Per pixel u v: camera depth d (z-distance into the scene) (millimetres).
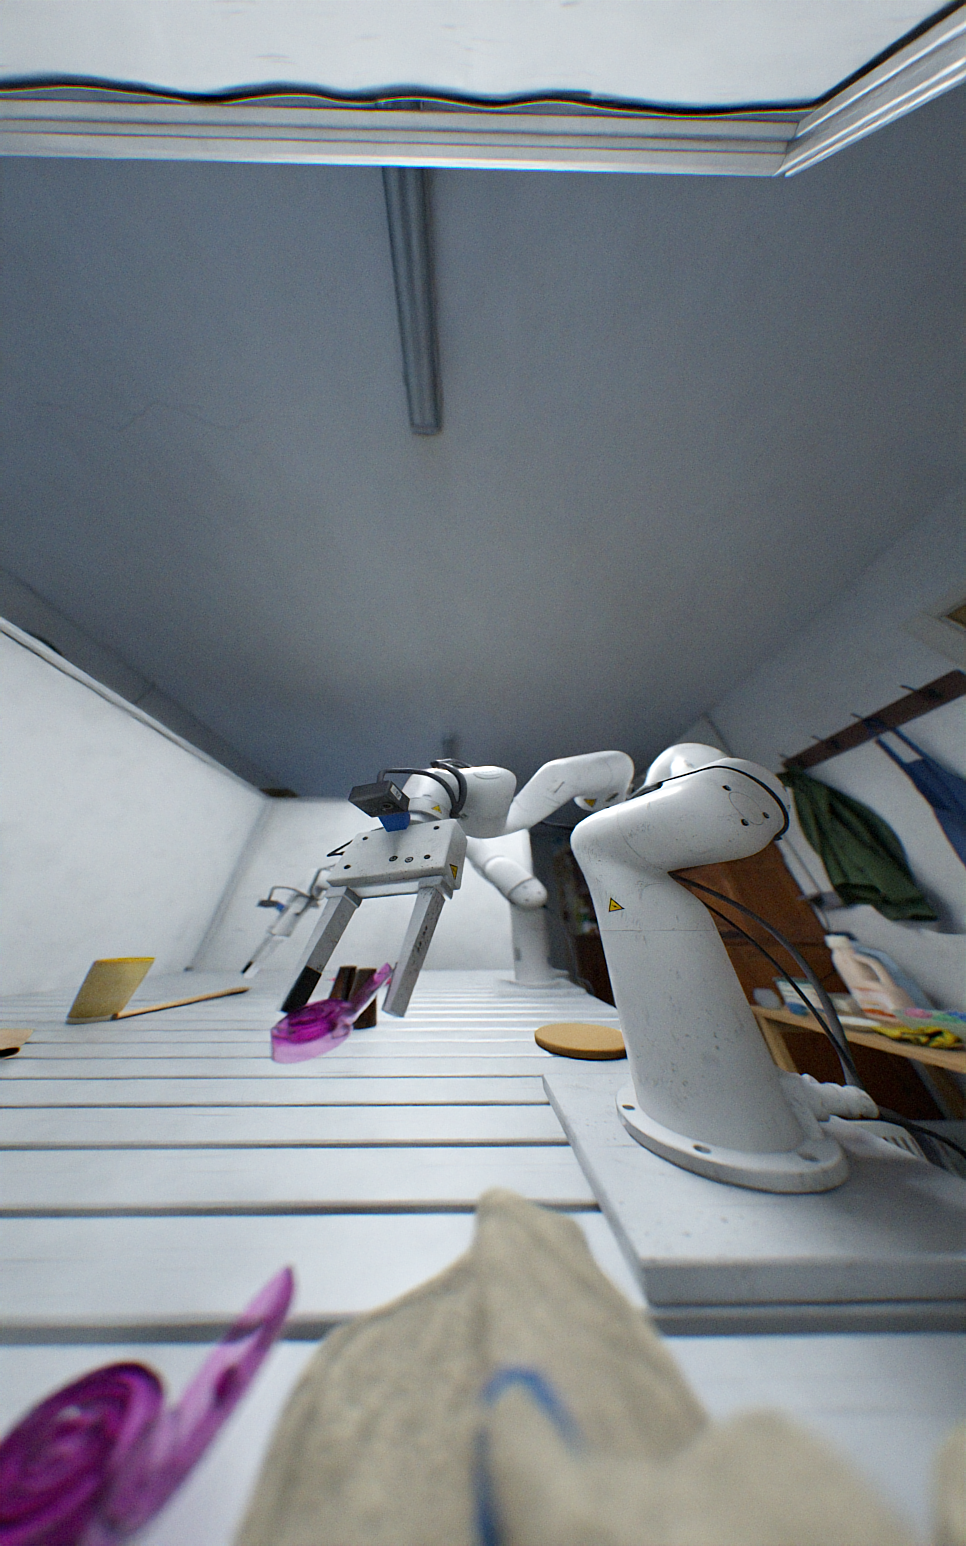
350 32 206
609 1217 159
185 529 1129
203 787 1253
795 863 1504
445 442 928
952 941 1015
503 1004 646
